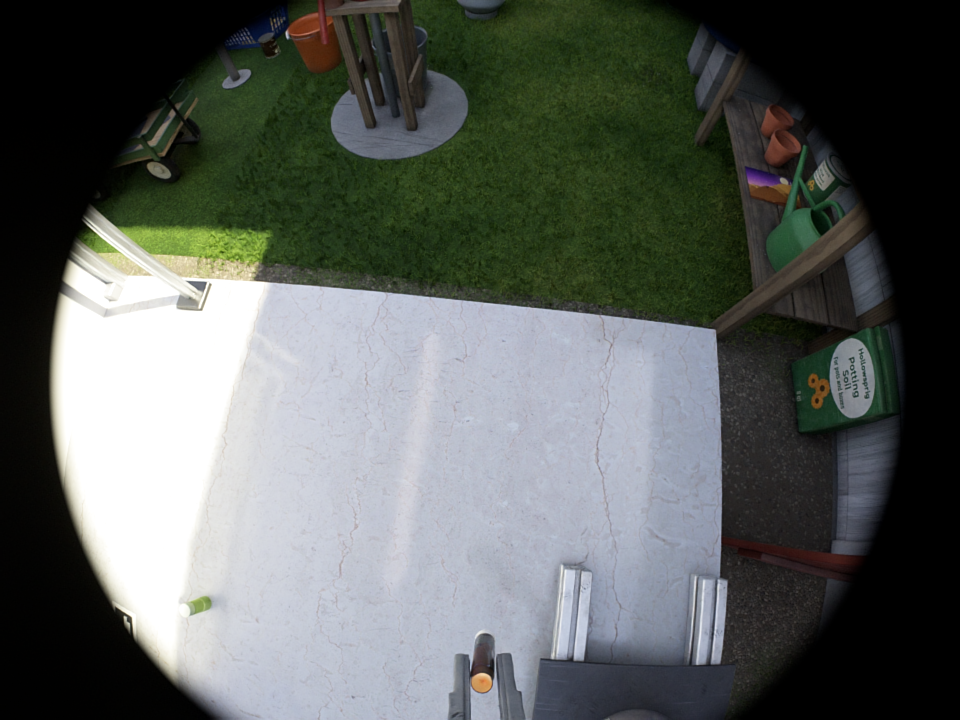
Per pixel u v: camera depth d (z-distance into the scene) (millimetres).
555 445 594
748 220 1256
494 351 638
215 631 520
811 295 1173
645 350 634
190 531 563
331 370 633
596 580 539
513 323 651
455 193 1610
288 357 641
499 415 608
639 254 1527
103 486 581
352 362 636
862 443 1169
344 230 1578
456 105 1773
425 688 501
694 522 558
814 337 1408
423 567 548
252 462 593
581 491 575
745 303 1218
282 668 508
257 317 663
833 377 1164
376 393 621
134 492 579
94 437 605
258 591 539
